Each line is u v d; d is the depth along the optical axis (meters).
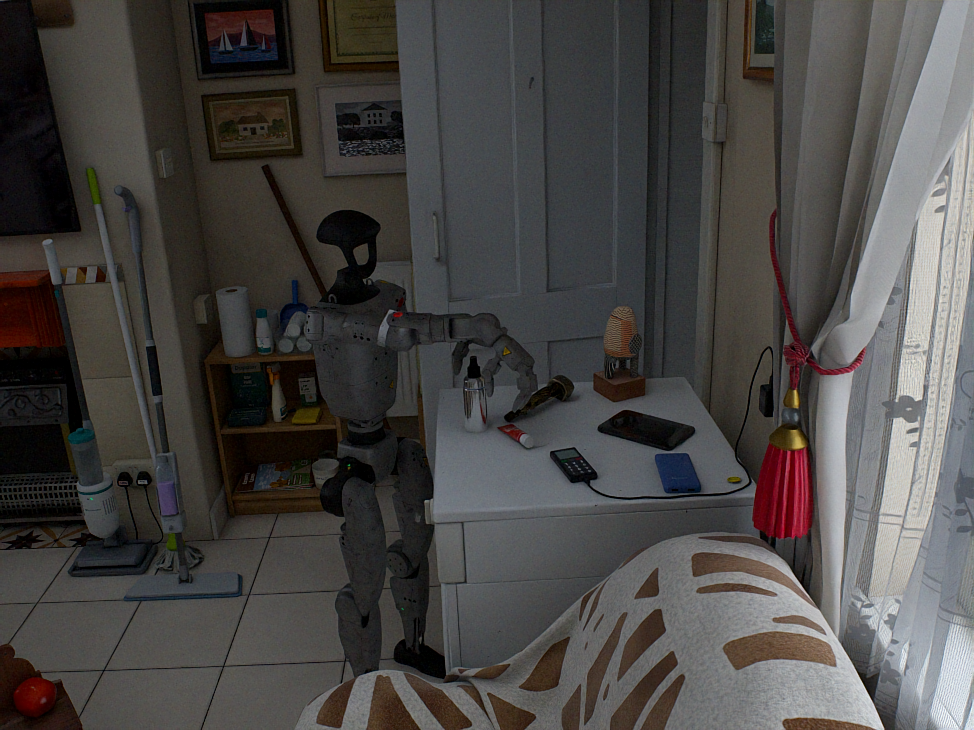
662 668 1.180
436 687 1.605
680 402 2.033
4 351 3.265
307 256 3.251
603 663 1.356
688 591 1.243
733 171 2.002
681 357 3.243
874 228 0.954
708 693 1.072
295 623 2.735
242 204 3.241
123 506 3.150
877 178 0.957
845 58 1.011
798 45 1.166
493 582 1.674
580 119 2.862
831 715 0.992
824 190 1.099
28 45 2.483
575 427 1.930
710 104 2.031
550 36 2.754
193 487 3.140
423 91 2.720
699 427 1.903
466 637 1.714
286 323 3.348
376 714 1.553
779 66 1.211
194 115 3.124
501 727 1.528
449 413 2.029
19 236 2.805
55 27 2.588
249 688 2.461
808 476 1.230
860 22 0.988
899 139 0.883
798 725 0.985
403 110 2.728
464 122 2.790
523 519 1.626
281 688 2.457
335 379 2.036
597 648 1.397
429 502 1.787
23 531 3.307
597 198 2.964
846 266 1.093
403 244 3.314
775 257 1.272
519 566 1.661
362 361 2.014
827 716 0.991
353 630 2.215
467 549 1.644
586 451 1.819
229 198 3.232
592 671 1.390
